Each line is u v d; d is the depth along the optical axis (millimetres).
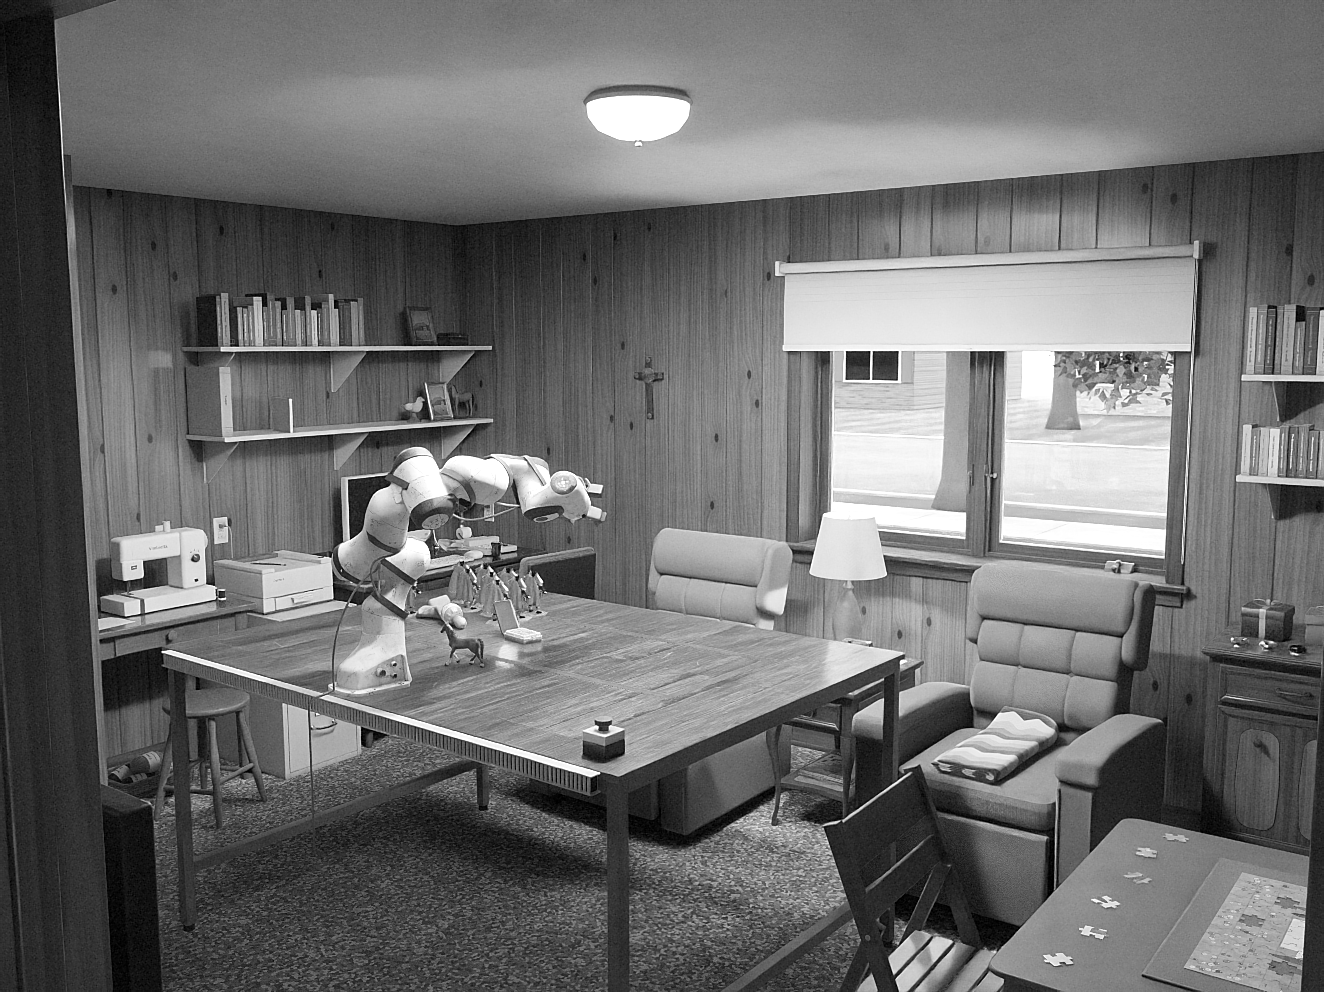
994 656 4256
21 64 861
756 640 3721
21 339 863
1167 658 4507
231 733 5280
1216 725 3980
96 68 2795
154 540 4864
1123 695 4050
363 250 5993
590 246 5950
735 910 3896
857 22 2411
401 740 5579
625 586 6028
